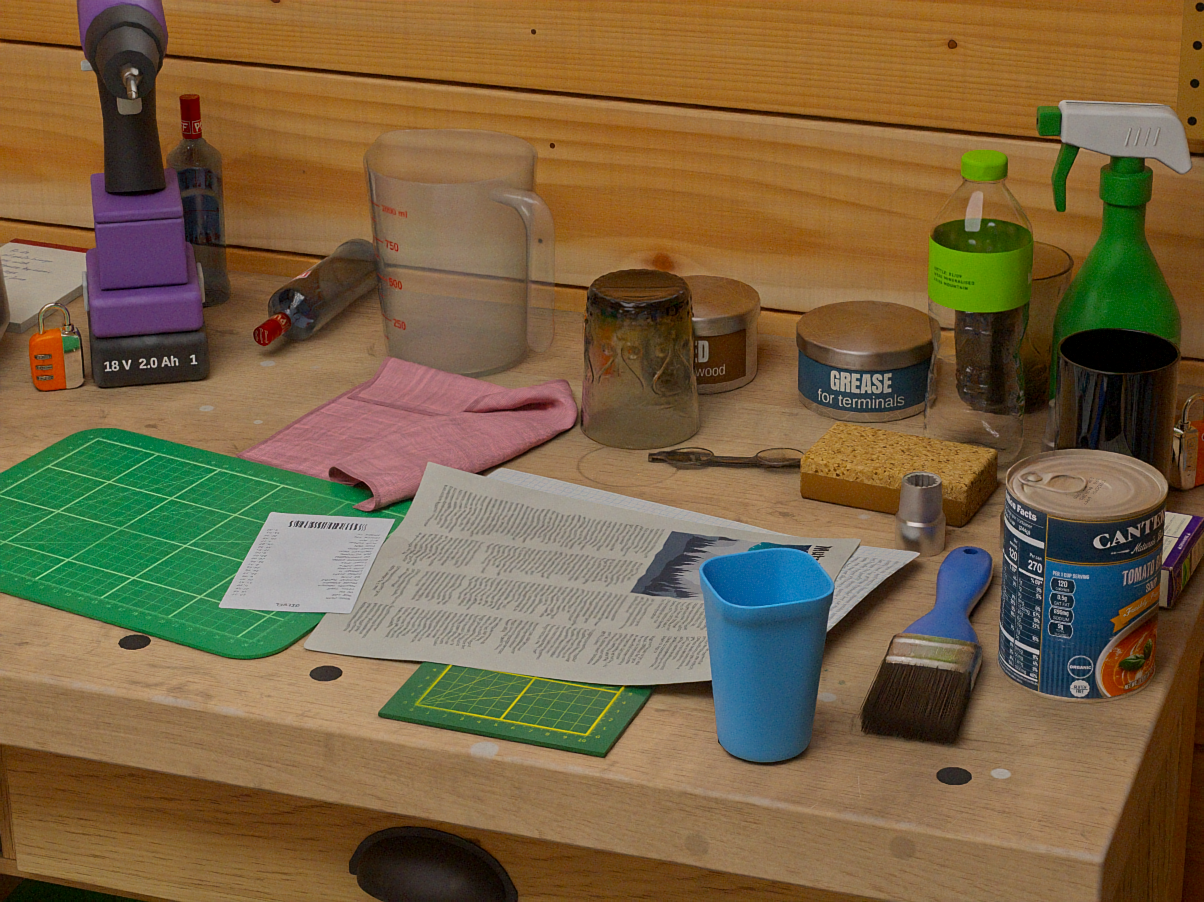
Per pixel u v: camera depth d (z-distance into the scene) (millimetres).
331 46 2192
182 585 1798
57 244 2319
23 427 2022
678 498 1908
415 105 2189
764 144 2109
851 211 2106
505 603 1768
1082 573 1630
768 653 1567
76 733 1709
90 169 2304
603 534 1857
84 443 1989
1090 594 1634
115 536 1860
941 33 2033
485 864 1714
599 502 1901
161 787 1777
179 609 1770
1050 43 2010
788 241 2132
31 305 2204
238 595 1784
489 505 1883
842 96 2075
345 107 2209
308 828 1752
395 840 1726
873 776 1592
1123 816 1564
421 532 1857
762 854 1584
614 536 1855
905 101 2061
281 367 2112
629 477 1938
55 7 2257
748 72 2091
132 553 1838
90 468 1953
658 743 1626
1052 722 1642
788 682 1579
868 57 2057
